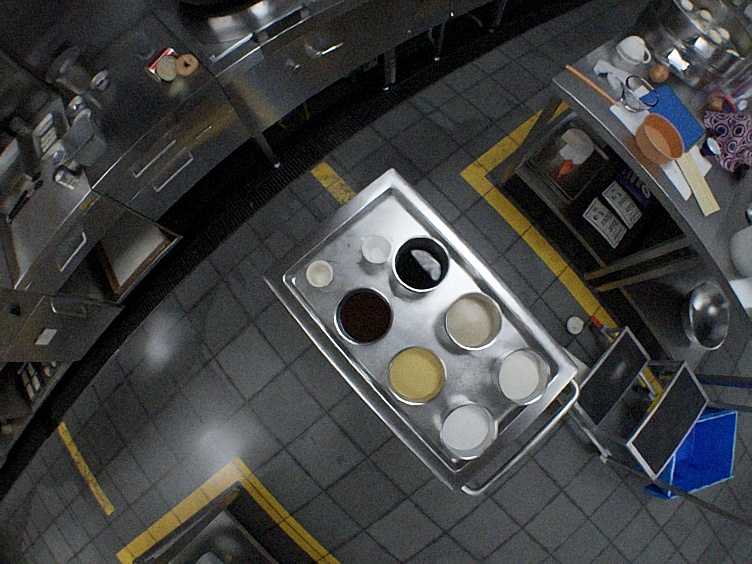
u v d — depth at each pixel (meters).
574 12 1.981
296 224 1.623
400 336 0.770
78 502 1.317
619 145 0.846
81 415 1.427
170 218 1.433
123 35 0.965
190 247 1.607
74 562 1.225
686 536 1.271
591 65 0.895
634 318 1.531
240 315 1.542
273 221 1.627
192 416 1.448
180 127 0.958
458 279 0.793
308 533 1.346
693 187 0.803
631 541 1.293
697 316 1.306
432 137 1.712
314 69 1.197
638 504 1.337
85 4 0.746
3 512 1.250
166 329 1.528
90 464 1.372
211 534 1.139
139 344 1.512
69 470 1.355
